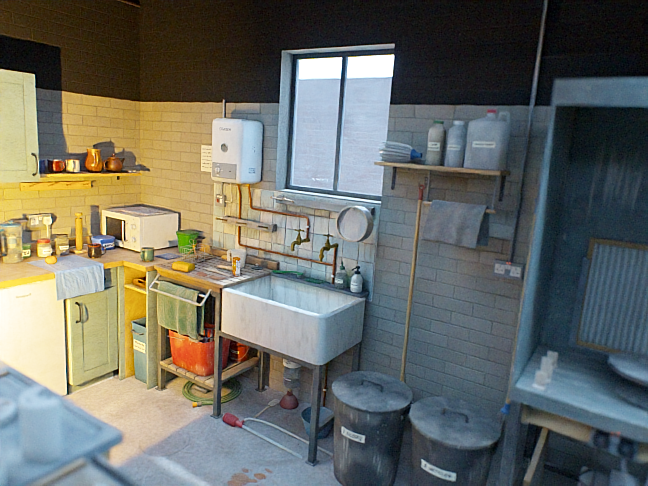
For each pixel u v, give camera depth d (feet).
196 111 11.800
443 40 8.340
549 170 5.735
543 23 7.400
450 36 8.267
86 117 11.749
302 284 10.386
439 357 9.110
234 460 8.856
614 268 6.843
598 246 6.915
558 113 5.629
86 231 12.213
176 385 11.390
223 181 10.591
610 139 6.704
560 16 7.338
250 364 11.126
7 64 10.145
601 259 6.920
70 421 5.017
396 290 9.429
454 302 8.815
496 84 7.958
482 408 8.037
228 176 10.402
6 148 9.480
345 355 10.281
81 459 4.361
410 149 8.445
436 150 8.177
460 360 8.890
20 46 10.297
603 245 6.878
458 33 8.188
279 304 8.820
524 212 7.967
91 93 11.759
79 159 11.767
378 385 8.327
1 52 10.018
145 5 12.324
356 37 9.227
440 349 9.079
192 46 11.604
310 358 8.550
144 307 11.682
